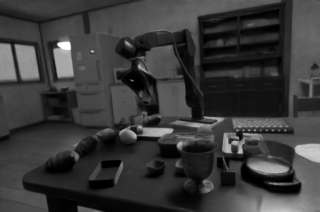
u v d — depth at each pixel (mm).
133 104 3876
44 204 1758
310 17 3137
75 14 4664
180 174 575
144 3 4048
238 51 3304
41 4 3983
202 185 493
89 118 4136
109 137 882
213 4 3598
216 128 992
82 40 3845
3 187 2104
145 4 4045
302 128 894
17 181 2210
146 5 4041
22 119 4735
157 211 449
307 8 3130
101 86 3882
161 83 3590
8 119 4449
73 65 4033
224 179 507
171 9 3879
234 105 3362
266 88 3133
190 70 1003
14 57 4625
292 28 3246
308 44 3209
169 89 3554
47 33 5095
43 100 5171
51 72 5288
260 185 493
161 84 3593
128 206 476
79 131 4132
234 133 825
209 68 3808
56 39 5026
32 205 1757
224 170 557
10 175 2369
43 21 5044
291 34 3265
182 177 558
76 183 569
